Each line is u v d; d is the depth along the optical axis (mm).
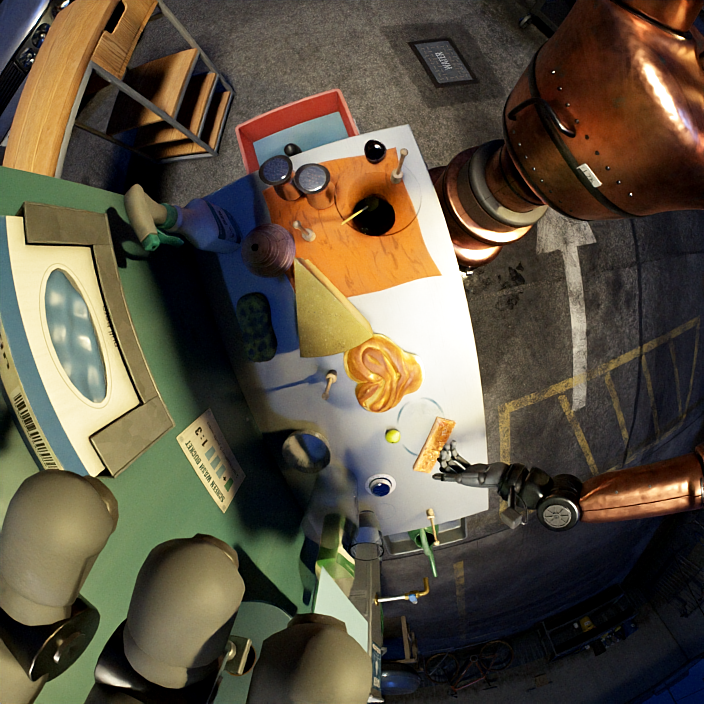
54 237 123
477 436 532
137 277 306
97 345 173
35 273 113
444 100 1046
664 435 1487
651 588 1737
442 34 886
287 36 947
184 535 257
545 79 202
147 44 898
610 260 1186
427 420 527
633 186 201
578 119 198
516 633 2723
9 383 97
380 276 460
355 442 550
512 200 593
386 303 473
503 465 360
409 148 394
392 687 1478
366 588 763
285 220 443
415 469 546
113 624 111
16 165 344
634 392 1402
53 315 132
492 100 1009
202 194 1271
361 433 543
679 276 1114
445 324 475
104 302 183
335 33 935
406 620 2373
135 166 1216
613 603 2184
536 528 1797
